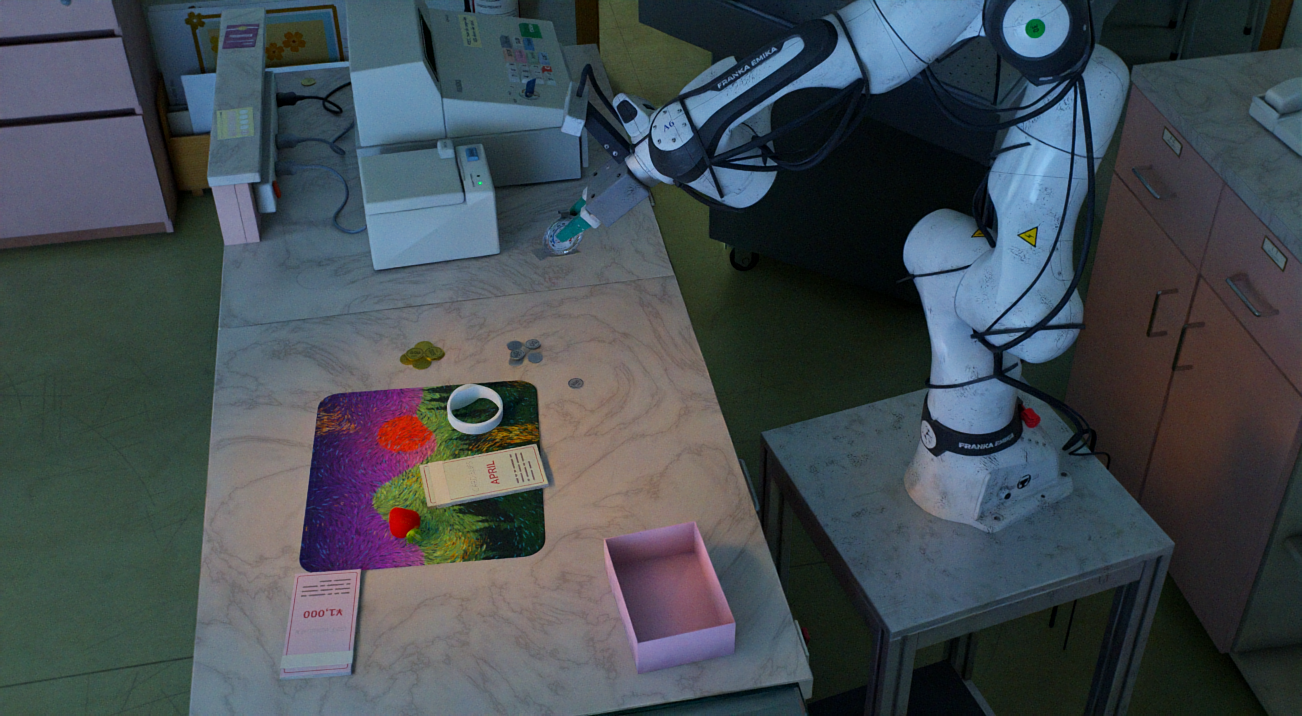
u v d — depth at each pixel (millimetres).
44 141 3699
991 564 1884
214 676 1612
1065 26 1566
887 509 1962
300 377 2011
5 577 2977
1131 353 2878
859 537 1922
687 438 1907
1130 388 2900
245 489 1840
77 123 3686
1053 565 1882
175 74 3953
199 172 4030
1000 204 1709
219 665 1624
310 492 1833
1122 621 1999
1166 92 2646
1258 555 2532
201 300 3701
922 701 2403
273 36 3939
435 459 1878
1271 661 2658
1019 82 3005
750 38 3117
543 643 1642
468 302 2142
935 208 3312
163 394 3416
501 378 2005
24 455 3258
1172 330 2707
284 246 2258
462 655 1630
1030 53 1584
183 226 3962
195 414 3360
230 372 2021
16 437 3305
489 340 2071
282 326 2101
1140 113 2728
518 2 3970
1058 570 1875
